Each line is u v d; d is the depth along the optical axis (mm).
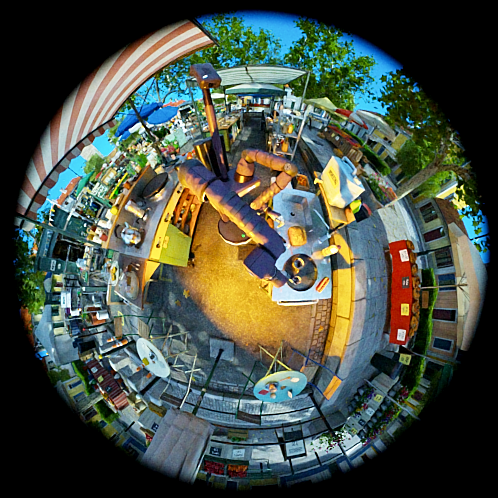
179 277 1488
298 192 939
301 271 736
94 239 323
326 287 705
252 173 674
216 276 1504
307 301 771
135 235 603
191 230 1404
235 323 1330
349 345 753
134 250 650
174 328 1256
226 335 1276
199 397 313
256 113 3976
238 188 691
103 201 1327
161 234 793
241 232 1406
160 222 748
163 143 2105
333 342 1030
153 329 1202
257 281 1491
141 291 565
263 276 267
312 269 739
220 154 493
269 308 1390
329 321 1296
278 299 691
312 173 2056
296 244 753
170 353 1096
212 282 1481
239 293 1446
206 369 1067
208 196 220
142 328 835
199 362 1103
